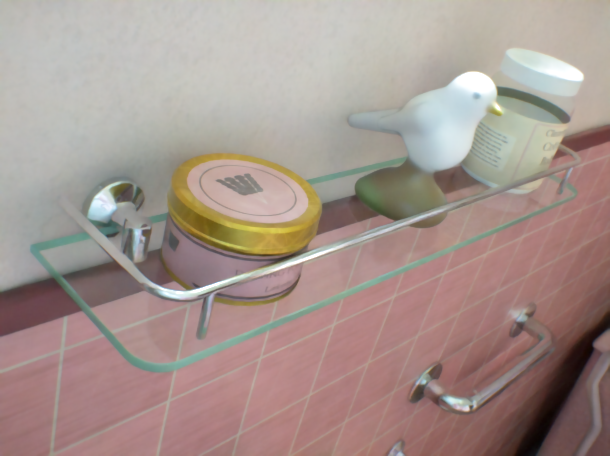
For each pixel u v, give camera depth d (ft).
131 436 1.951
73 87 1.275
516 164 2.041
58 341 1.551
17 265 1.396
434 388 3.486
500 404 5.157
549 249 3.934
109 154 1.414
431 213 1.631
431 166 1.725
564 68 2.024
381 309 2.715
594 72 3.076
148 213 1.580
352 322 2.589
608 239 4.842
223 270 1.293
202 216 1.251
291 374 2.456
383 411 3.366
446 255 2.898
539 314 4.563
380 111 1.836
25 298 1.402
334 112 1.878
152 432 2.017
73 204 1.285
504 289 3.725
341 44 1.750
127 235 1.415
